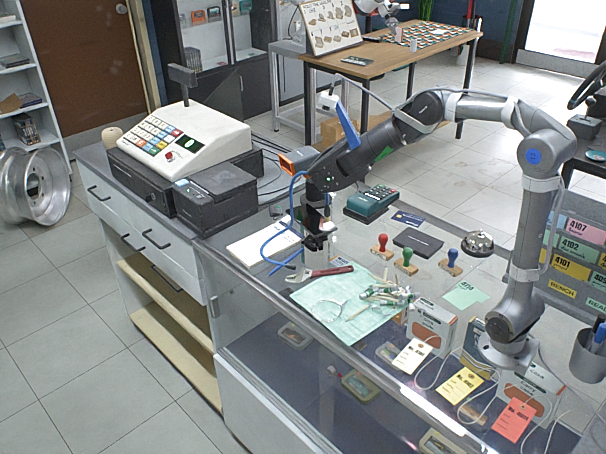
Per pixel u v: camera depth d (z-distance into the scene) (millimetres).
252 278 1299
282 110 4604
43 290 2688
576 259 1115
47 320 2506
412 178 3548
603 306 1101
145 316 2372
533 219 883
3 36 3166
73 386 2179
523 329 993
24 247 3004
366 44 3412
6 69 3037
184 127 1607
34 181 3447
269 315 1839
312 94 3719
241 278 1304
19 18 3001
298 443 1475
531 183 844
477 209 3210
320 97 1006
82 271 2808
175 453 1916
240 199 1450
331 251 1637
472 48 3637
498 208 3213
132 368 2250
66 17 3452
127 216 1760
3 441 1975
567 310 1153
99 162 1831
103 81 3798
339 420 1486
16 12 2996
